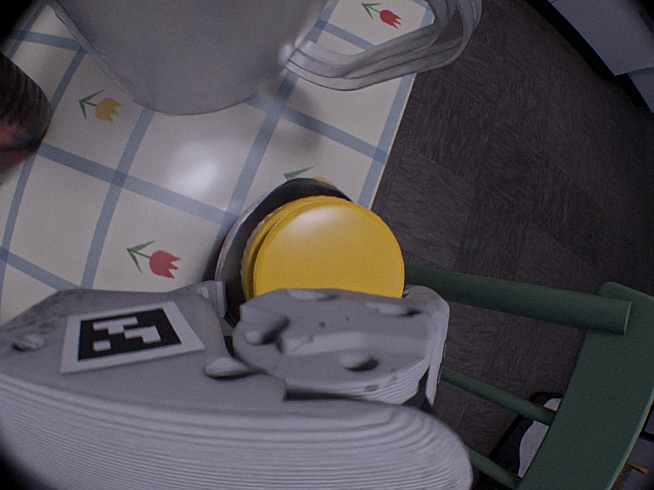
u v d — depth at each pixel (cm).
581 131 138.7
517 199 123.7
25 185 16.0
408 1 23.6
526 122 124.4
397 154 106.4
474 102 115.2
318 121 22.1
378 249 8.9
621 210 155.2
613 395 16.9
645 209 169.8
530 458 111.6
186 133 19.5
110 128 17.9
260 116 20.9
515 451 118.9
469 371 121.4
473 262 118.1
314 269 8.4
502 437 132.5
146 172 18.9
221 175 20.4
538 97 127.0
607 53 119.5
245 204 21.0
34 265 16.6
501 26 119.6
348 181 23.0
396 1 23.3
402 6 23.5
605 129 147.9
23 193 16.0
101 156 17.8
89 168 17.6
